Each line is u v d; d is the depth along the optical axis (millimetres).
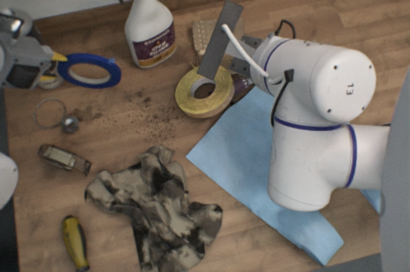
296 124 595
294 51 598
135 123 859
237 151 833
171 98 880
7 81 665
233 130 841
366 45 929
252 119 842
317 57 550
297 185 620
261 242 775
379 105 877
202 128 856
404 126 125
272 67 626
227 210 796
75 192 807
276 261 763
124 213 762
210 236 771
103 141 845
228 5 650
